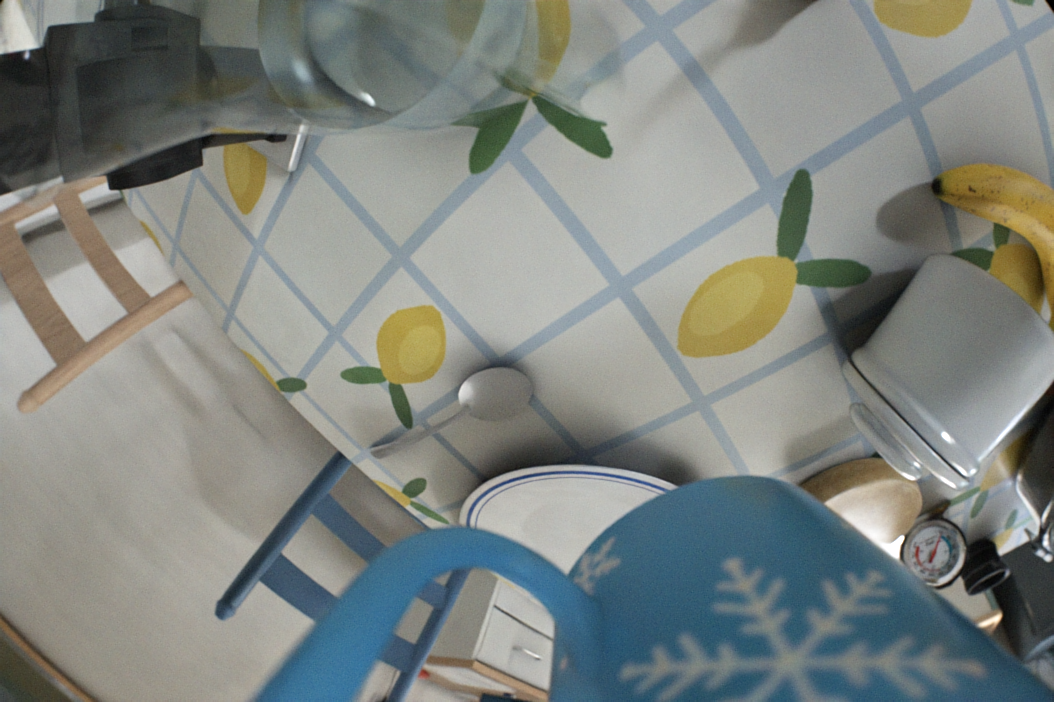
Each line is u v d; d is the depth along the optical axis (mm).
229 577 973
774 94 136
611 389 252
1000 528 220
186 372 1162
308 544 1257
